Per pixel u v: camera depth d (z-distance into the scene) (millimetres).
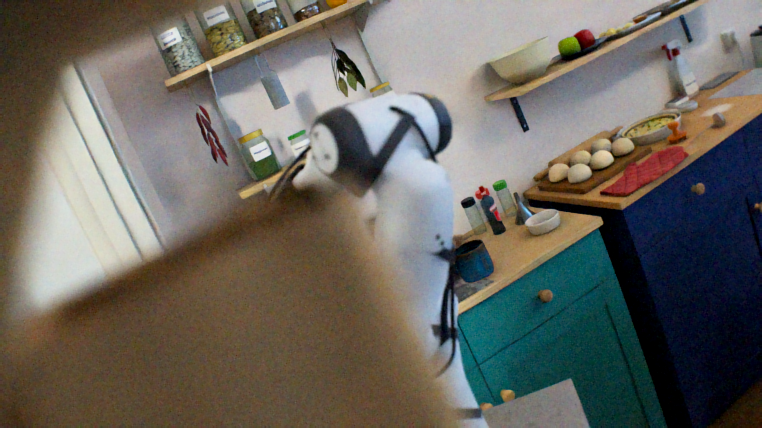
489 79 1990
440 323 938
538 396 1175
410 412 194
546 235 1617
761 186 1753
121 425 167
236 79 1734
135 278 250
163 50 1553
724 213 1696
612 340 1614
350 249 188
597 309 1585
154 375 170
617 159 1838
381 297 191
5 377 144
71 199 1107
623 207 1551
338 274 187
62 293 1577
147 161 1655
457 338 960
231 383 176
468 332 1462
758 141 1747
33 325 230
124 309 167
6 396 154
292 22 1784
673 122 1778
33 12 133
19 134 136
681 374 1652
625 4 2175
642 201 1589
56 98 139
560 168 1878
